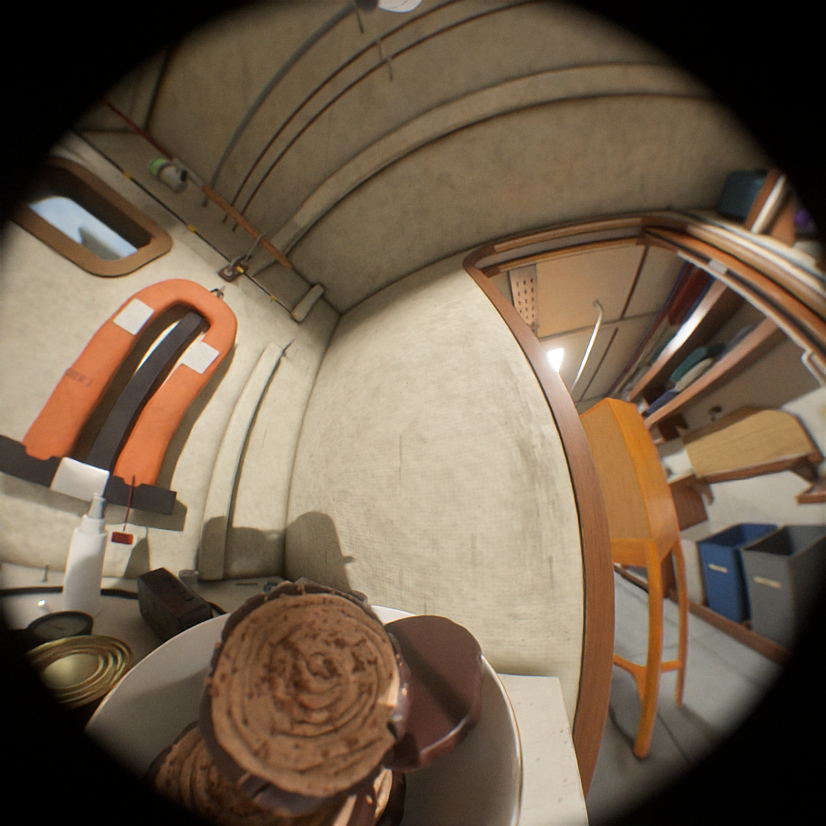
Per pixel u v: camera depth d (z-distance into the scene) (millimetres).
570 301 618
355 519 278
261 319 411
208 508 202
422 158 221
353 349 533
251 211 267
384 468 292
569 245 366
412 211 386
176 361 197
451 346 328
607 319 633
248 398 334
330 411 449
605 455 420
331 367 564
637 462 307
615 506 345
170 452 176
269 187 220
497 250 452
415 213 393
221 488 237
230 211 175
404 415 316
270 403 427
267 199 253
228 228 248
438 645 69
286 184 231
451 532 200
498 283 629
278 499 382
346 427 386
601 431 445
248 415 329
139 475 100
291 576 295
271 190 231
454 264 491
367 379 419
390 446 304
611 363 941
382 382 384
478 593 148
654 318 466
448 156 210
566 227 300
